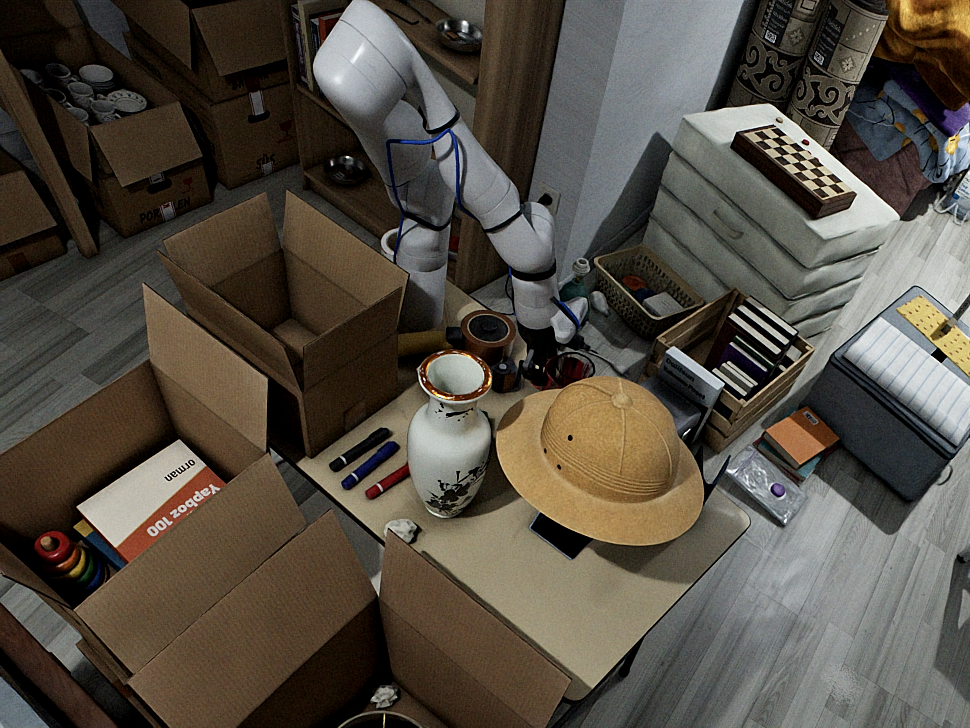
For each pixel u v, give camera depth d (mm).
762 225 2302
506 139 1919
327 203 2363
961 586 2587
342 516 1634
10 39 1819
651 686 2082
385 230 2287
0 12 1778
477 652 1172
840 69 2351
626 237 2701
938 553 2608
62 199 1837
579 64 1791
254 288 1160
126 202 1993
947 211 3631
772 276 2416
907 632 2432
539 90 1858
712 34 2171
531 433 1093
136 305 2002
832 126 2563
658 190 2705
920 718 2327
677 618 2182
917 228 3448
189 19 1808
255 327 963
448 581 1083
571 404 1013
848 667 2308
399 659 1386
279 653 1101
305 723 1316
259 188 2301
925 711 2343
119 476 1193
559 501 1066
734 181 2253
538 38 1704
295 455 1203
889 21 2299
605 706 2021
